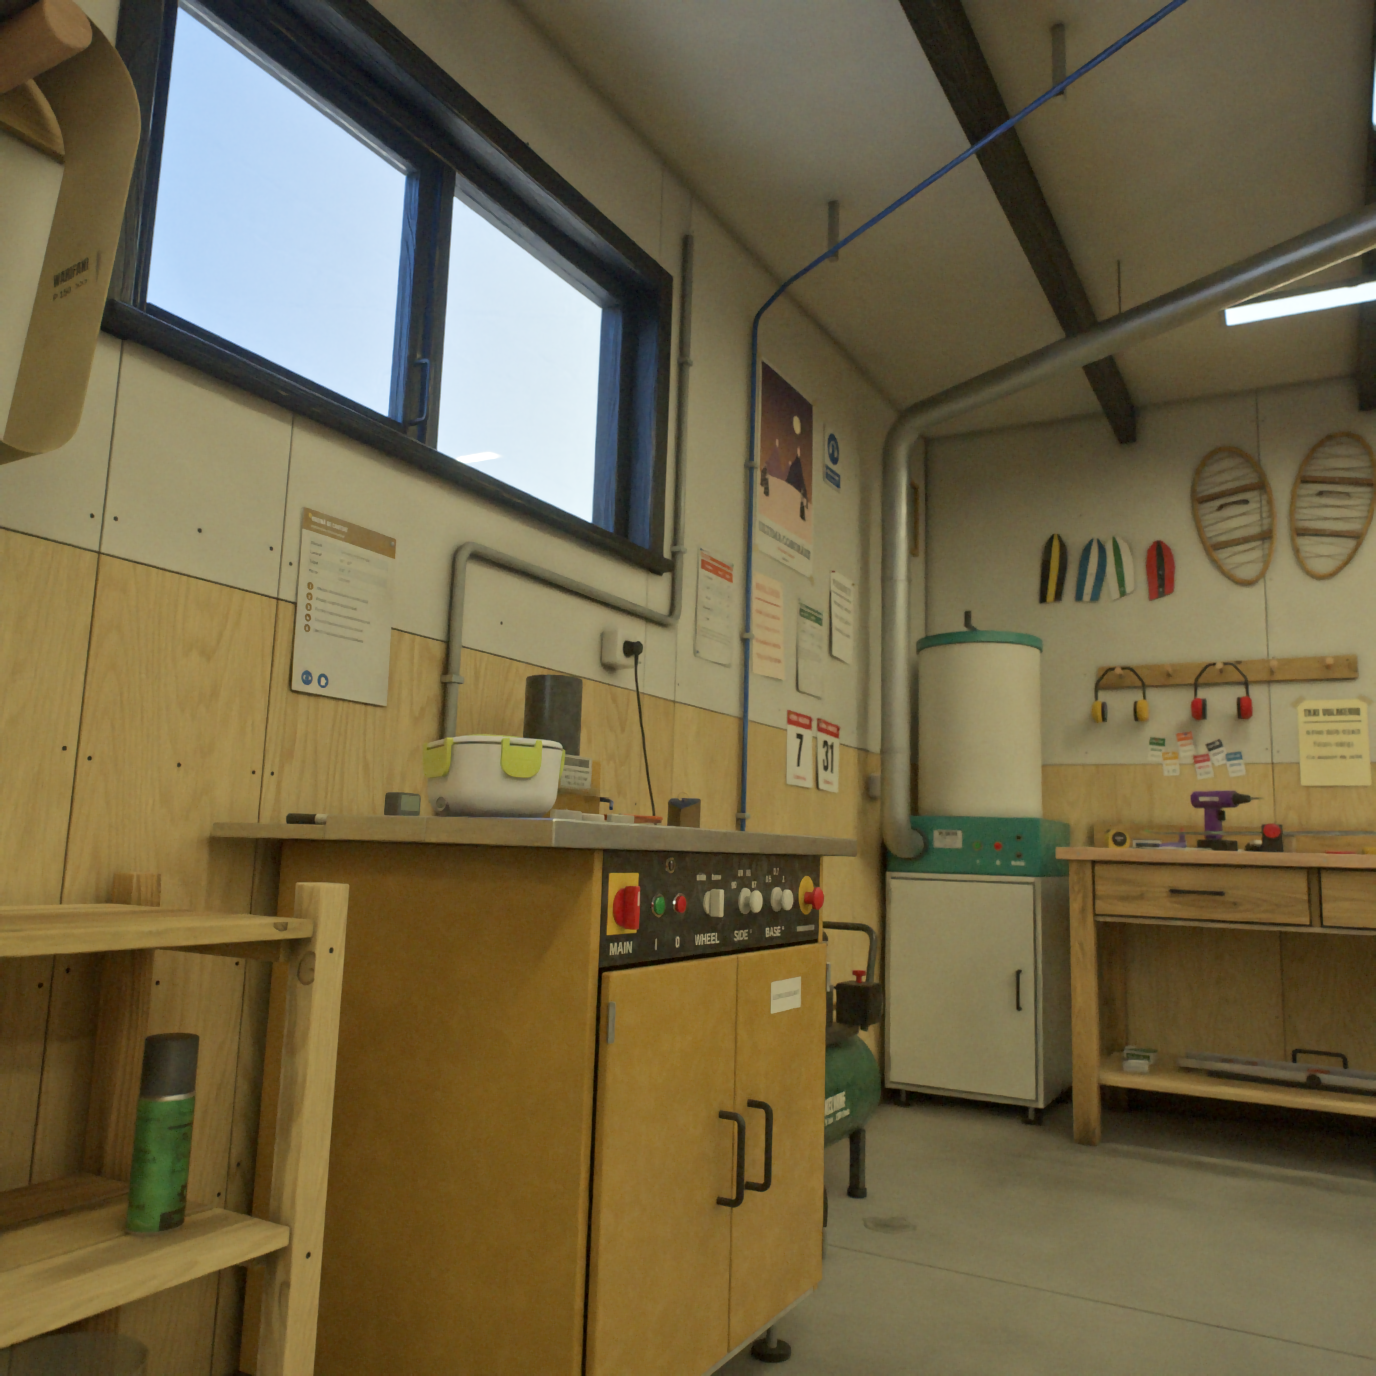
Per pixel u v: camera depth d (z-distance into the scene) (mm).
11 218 1445
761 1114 1799
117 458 1559
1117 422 4214
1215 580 4200
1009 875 3879
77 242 1409
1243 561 4163
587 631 2539
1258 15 2372
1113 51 2259
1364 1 2325
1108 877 3582
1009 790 4003
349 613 1912
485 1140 1477
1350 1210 2910
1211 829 3827
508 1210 1445
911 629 4549
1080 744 4350
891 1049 3967
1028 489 4589
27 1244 1175
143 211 1712
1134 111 2687
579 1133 1411
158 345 1595
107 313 1514
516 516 2332
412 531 2061
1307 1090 3427
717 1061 1680
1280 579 4095
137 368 1591
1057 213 3119
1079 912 3607
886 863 4172
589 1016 1431
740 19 2431
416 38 2130
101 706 1522
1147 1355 2010
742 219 3199
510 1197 1446
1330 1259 2538
